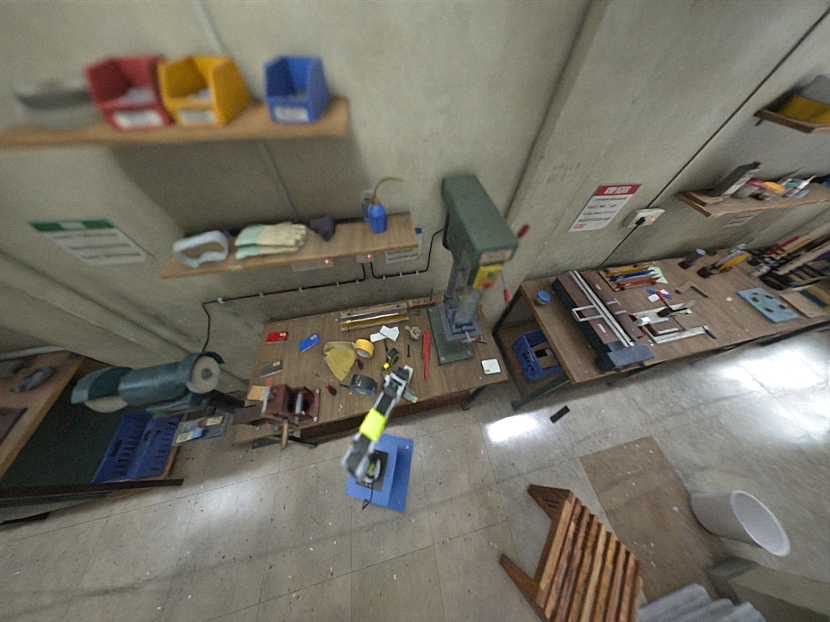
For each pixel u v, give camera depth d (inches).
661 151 37.43
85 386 31.13
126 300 37.63
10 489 33.08
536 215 38.63
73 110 16.79
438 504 57.49
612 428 68.86
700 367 81.21
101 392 32.32
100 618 45.78
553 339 49.23
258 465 60.90
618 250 58.07
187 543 52.17
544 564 40.02
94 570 49.40
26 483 42.04
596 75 24.57
